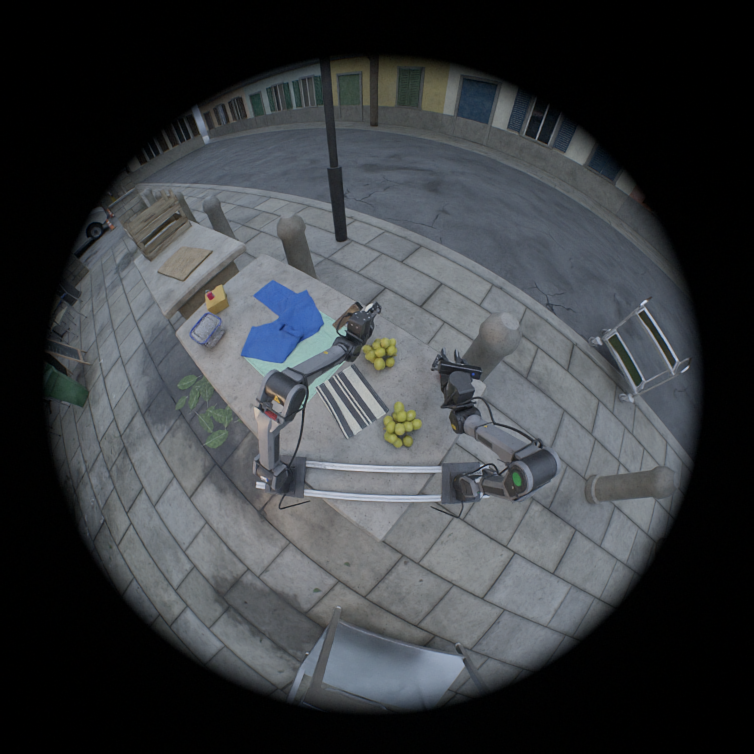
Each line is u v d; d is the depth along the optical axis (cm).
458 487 67.2
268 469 56.2
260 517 137.1
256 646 93.6
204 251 124.3
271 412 50.6
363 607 113.9
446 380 68.3
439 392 87.2
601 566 108.3
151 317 208.6
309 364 55.6
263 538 131.3
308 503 142.6
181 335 98.6
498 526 134.3
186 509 134.0
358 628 95.0
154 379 176.3
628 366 161.0
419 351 93.7
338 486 74.5
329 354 62.7
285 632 102.0
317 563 126.5
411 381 88.8
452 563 125.8
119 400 166.7
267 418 47.1
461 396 58.5
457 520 137.8
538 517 134.1
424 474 76.0
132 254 286.4
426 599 115.7
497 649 91.8
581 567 111.8
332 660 82.4
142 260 135.5
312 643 99.5
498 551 126.9
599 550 114.9
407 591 118.8
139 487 135.6
